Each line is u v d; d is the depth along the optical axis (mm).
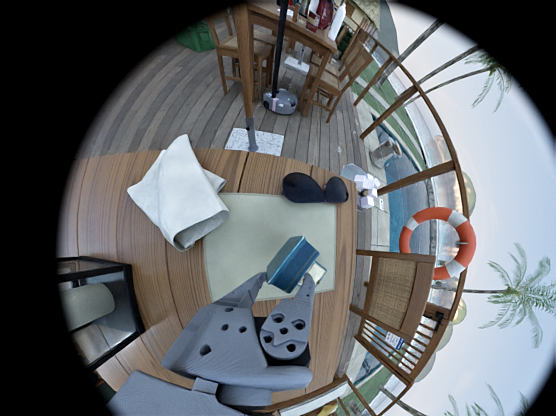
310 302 68
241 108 477
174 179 53
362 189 681
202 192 79
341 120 1005
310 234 180
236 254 132
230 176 116
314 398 798
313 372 218
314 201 159
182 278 95
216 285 120
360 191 670
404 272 372
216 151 96
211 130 426
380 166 1323
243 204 130
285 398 184
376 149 1134
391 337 877
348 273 228
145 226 57
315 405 794
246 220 134
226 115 439
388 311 409
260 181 138
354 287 1277
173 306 84
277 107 565
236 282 134
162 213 51
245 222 134
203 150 85
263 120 612
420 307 291
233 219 126
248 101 235
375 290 483
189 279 101
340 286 222
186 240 84
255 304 150
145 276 60
